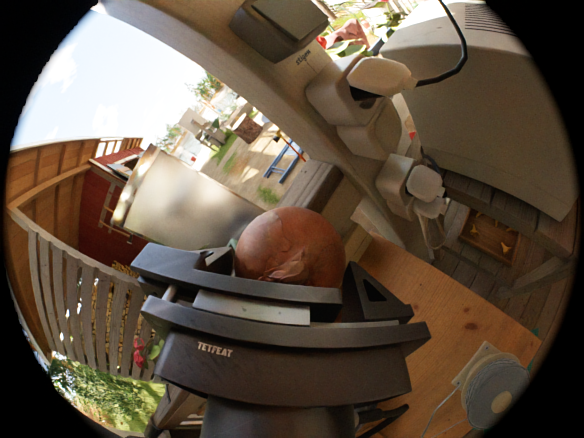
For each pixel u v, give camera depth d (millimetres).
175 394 303
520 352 74
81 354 760
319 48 157
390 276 302
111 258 2360
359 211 1247
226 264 109
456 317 191
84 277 769
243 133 3175
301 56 144
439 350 185
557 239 72
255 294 62
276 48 111
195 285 61
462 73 96
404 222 409
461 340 168
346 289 118
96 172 1815
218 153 5040
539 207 105
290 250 100
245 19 85
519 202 146
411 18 132
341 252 113
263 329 51
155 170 1054
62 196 1211
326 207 288
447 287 223
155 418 341
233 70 154
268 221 112
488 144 139
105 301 908
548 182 71
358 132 176
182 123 4164
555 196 65
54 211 1045
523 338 83
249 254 104
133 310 1070
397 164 251
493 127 114
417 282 263
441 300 222
